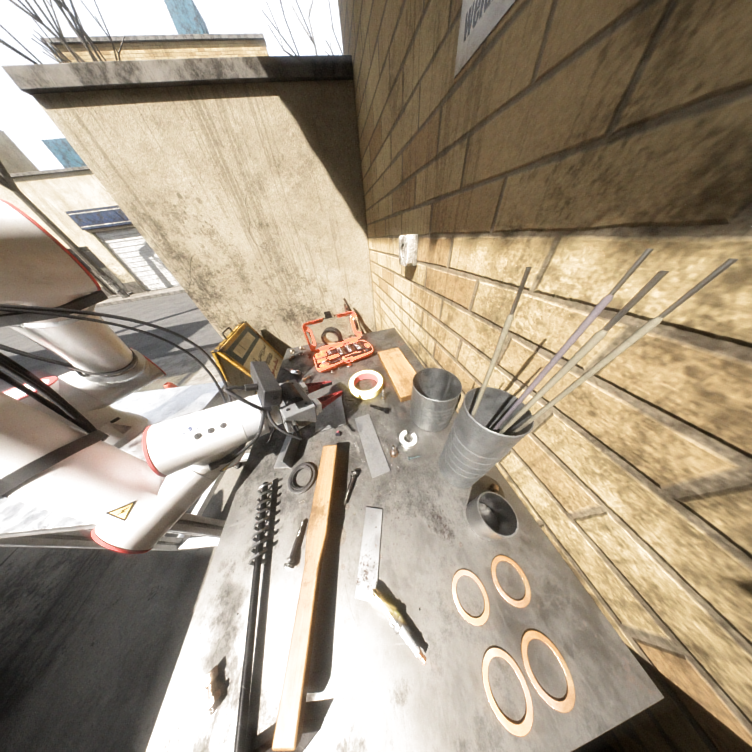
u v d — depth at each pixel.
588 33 0.139
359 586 0.222
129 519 0.225
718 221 0.108
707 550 0.138
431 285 0.481
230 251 1.000
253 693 0.174
